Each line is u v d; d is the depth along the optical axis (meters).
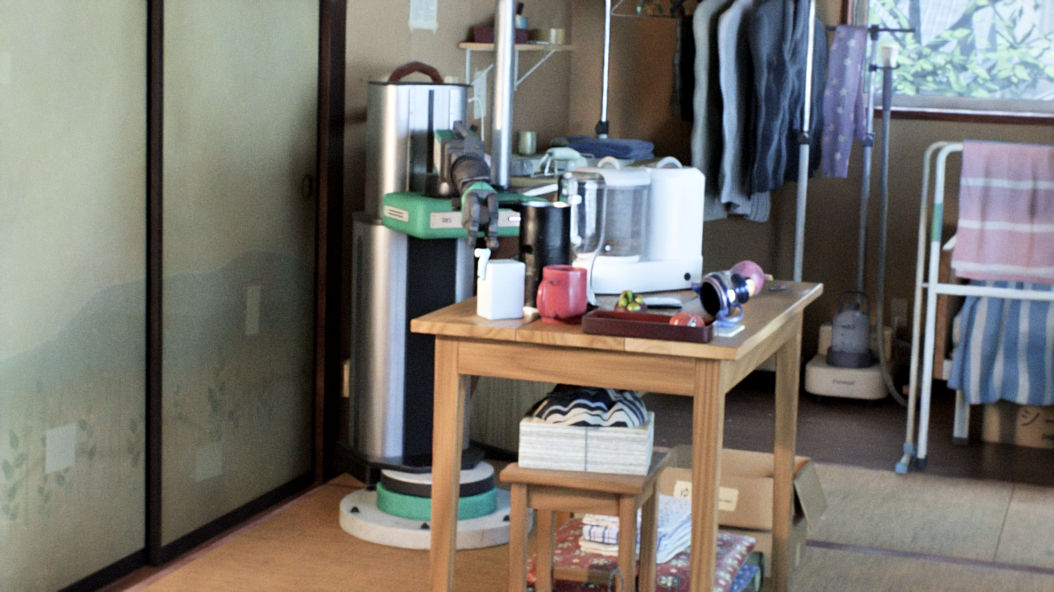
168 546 4.187
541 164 5.512
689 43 6.368
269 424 4.644
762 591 4.108
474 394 5.358
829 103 6.214
